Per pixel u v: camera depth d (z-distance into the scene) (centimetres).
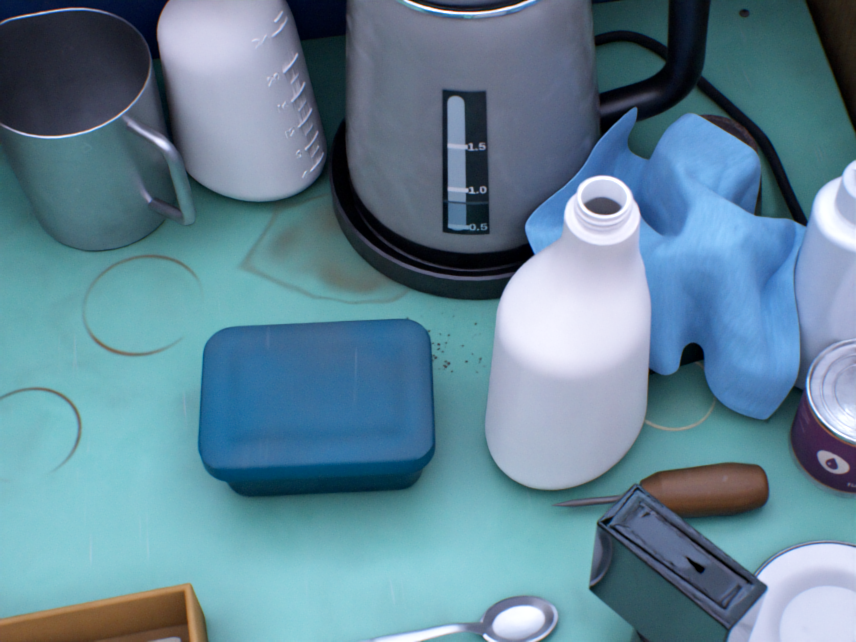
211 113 90.3
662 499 83.3
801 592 82.0
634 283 75.9
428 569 83.8
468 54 79.2
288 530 85.4
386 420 82.9
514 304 77.0
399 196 89.2
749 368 83.7
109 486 87.2
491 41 78.7
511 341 76.7
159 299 94.1
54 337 92.8
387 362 84.9
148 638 81.9
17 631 79.1
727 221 81.2
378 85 83.9
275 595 83.3
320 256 95.4
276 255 95.6
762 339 83.2
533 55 80.3
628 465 86.9
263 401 83.8
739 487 83.2
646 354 79.9
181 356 91.8
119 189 91.6
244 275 94.8
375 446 81.8
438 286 92.4
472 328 92.2
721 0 106.1
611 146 92.6
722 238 80.7
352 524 85.4
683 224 85.2
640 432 88.0
